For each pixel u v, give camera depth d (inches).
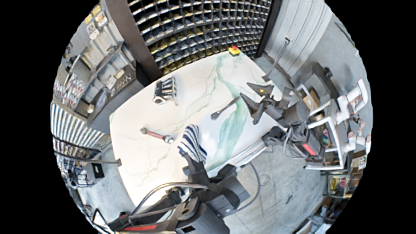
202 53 46.02
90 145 37.31
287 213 35.20
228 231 2.90
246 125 22.38
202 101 24.46
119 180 45.22
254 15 31.65
